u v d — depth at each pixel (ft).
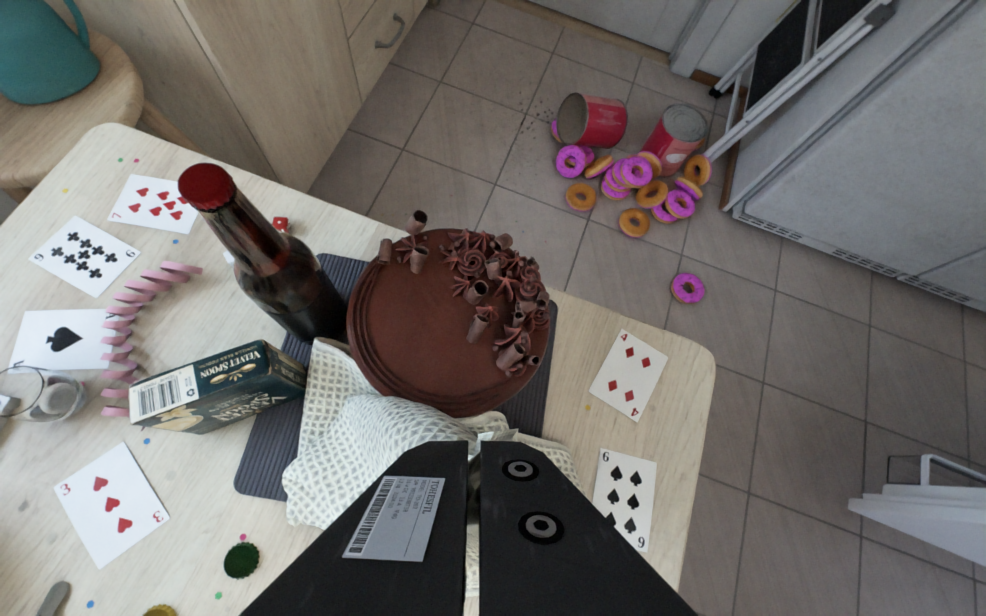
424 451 0.326
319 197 4.381
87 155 1.603
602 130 4.507
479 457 0.336
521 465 0.307
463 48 5.269
